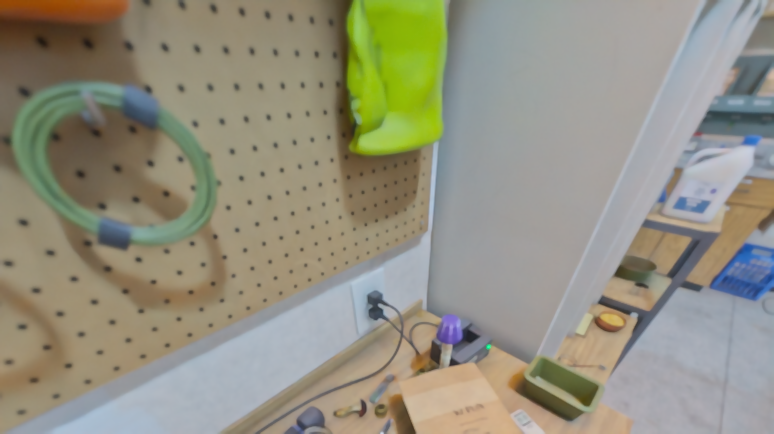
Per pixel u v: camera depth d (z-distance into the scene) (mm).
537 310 575
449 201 591
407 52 341
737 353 1868
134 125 242
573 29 353
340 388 578
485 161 502
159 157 262
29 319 249
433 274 726
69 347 276
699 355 1859
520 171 472
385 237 529
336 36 322
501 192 510
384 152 364
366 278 565
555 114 405
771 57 1875
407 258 643
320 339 557
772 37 1847
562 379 552
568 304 899
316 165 372
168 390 386
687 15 293
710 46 501
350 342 631
